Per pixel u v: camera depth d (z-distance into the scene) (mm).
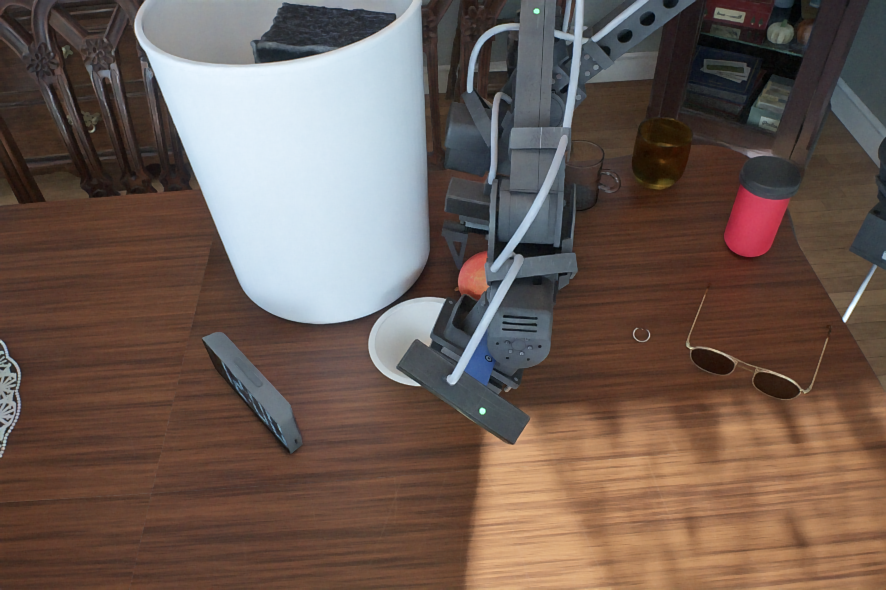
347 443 755
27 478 741
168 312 901
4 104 2117
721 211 988
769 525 669
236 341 862
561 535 673
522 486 711
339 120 655
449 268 933
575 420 762
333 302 831
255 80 605
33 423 790
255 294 861
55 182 2425
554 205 604
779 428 742
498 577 648
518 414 611
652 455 728
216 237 999
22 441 774
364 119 670
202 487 726
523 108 625
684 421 754
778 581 631
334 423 773
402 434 760
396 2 783
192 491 723
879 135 2254
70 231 1024
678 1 674
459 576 650
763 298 871
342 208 730
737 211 881
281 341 859
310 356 841
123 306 913
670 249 939
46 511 713
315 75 612
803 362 800
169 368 837
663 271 911
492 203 610
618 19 675
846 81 2432
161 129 1255
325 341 856
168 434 773
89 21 1953
